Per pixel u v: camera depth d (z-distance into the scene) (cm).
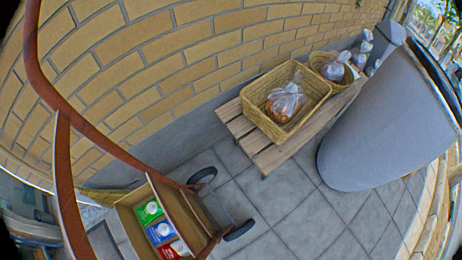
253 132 65.4
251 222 72.3
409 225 66.3
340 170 71.5
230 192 95.2
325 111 70.8
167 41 38.6
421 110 24.4
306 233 81.0
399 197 82.9
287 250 76.4
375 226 75.6
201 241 49.6
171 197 54.2
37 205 50.8
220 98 75.8
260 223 85.7
